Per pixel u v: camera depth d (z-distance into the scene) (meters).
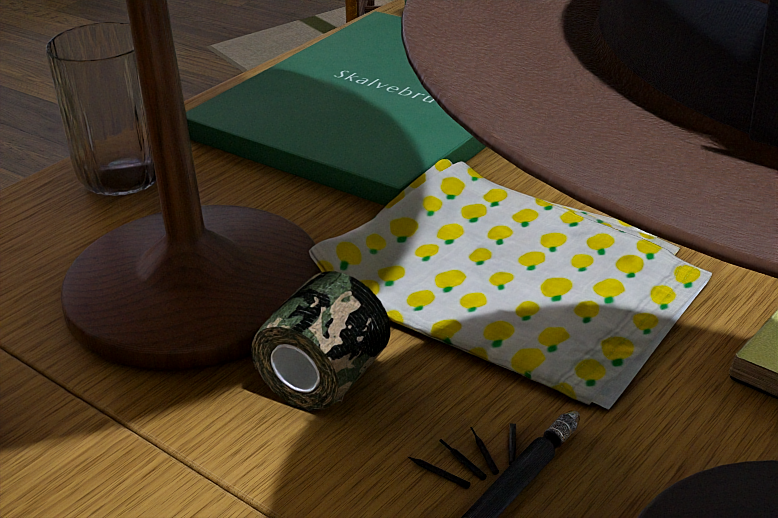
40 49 3.390
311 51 0.900
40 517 0.508
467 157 0.768
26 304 0.650
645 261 0.644
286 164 0.764
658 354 0.586
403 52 0.891
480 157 0.774
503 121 0.277
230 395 0.573
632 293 0.620
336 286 0.558
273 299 0.612
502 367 0.582
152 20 0.551
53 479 0.528
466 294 0.624
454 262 0.651
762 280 0.637
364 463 0.527
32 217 0.733
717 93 0.275
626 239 0.663
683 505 0.473
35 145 2.853
